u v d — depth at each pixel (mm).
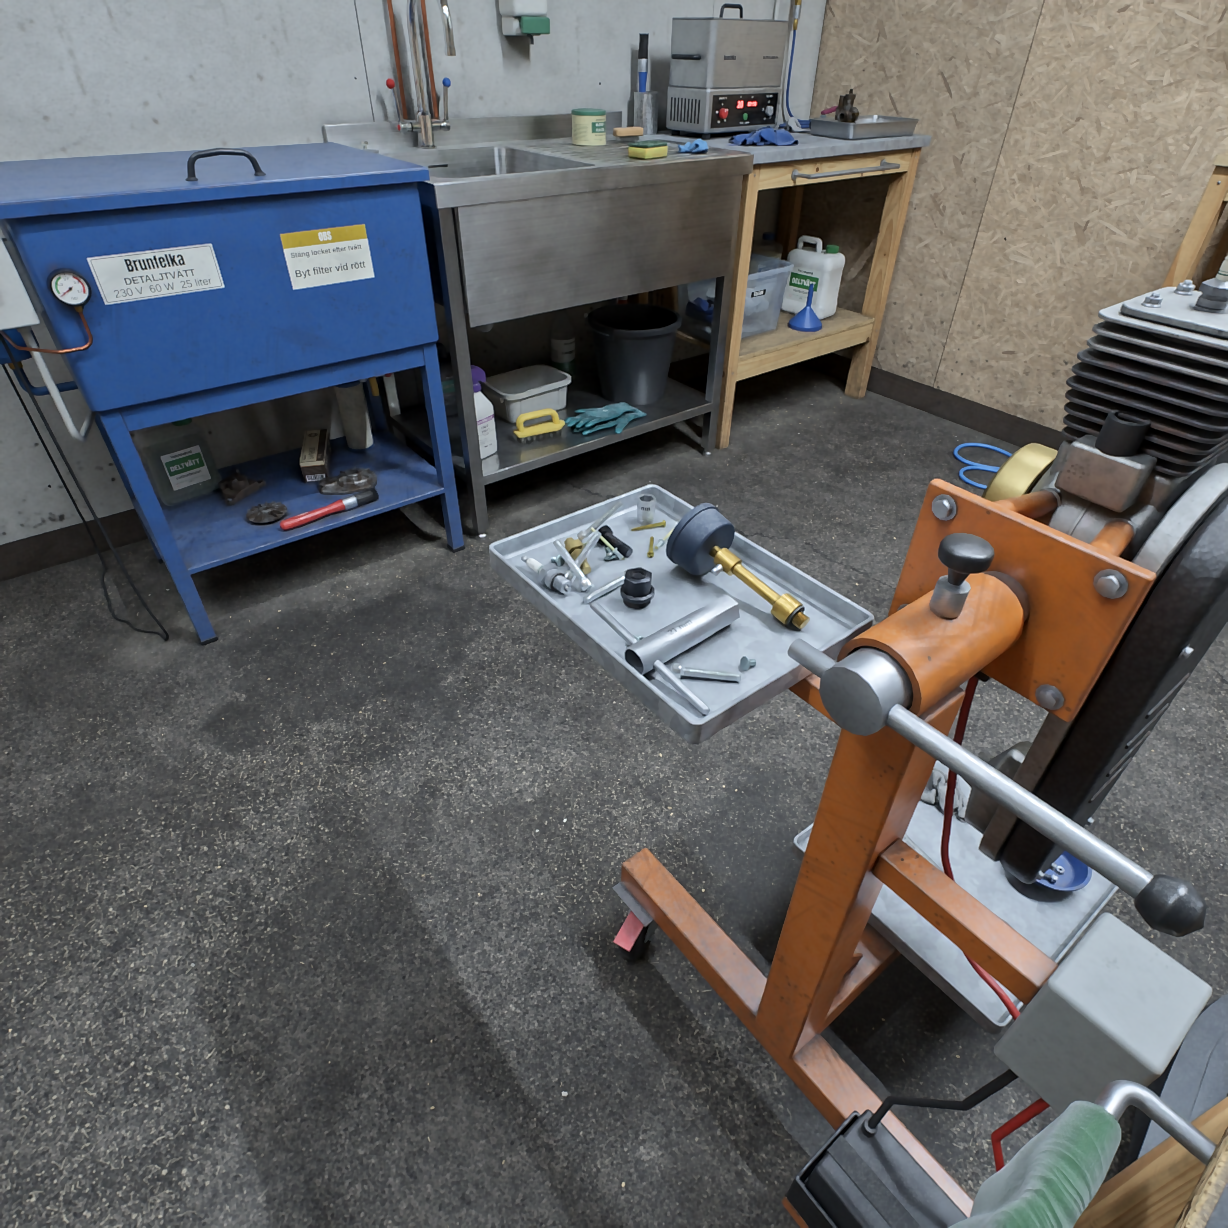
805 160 2181
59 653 1711
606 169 1752
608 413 2251
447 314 1733
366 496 1847
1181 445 544
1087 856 398
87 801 1385
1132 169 2102
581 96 2231
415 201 1526
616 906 1233
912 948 972
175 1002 1102
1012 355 2554
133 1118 984
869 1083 1029
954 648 498
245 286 1413
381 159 1568
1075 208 2246
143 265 1299
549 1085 1022
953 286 2624
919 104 2485
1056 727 679
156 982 1125
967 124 2393
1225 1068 876
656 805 1396
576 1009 1102
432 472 2003
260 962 1151
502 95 2090
